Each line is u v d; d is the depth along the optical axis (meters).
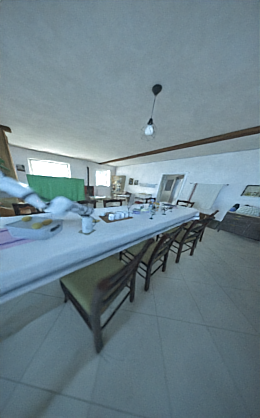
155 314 0.849
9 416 0.450
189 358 0.643
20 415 0.453
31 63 0.909
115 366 0.594
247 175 2.386
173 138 2.088
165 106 1.271
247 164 2.362
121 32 0.677
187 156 3.190
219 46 0.704
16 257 0.599
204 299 0.996
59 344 0.655
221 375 0.593
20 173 4.047
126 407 0.487
